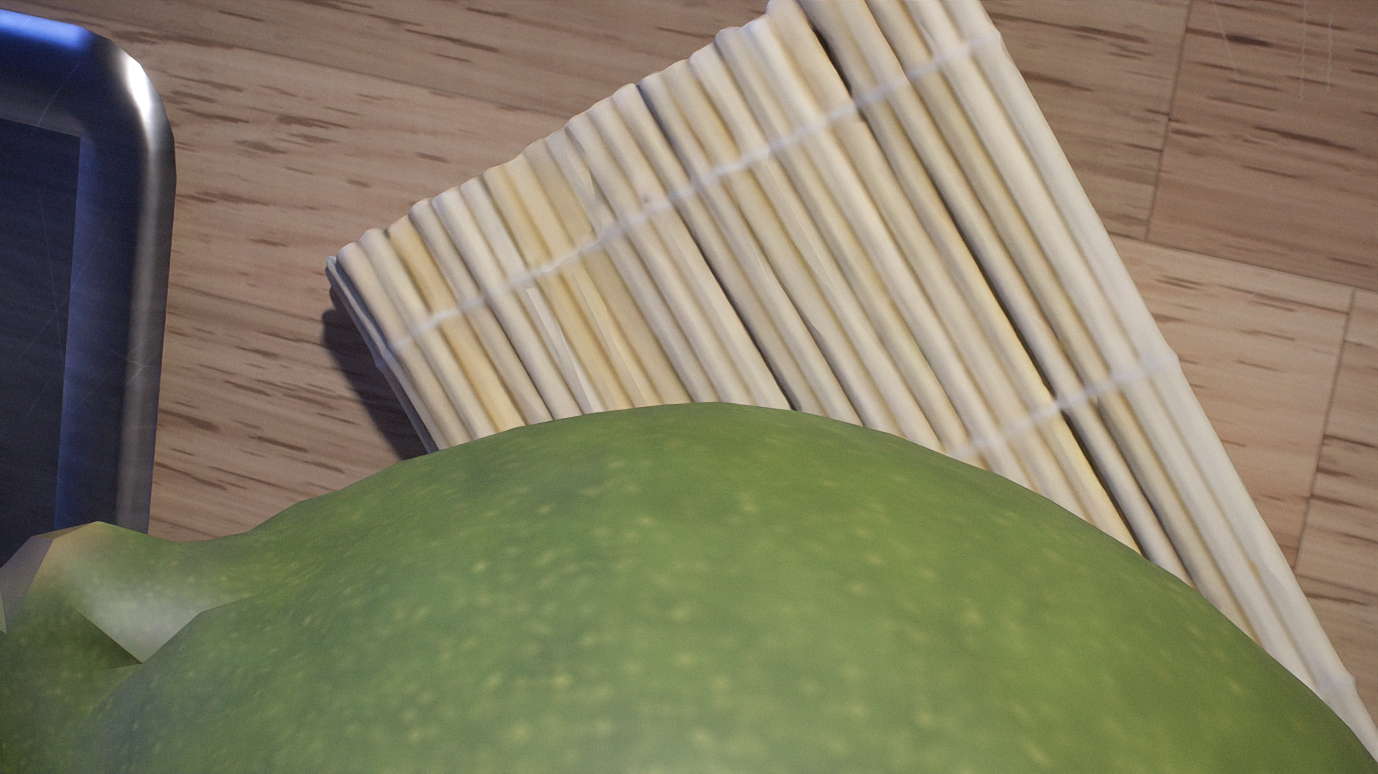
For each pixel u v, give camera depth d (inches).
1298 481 13.81
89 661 3.42
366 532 3.45
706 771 2.96
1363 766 3.58
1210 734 3.31
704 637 3.11
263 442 16.55
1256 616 13.66
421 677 3.11
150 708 3.31
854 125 14.05
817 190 14.15
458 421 15.37
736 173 14.30
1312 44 13.31
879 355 14.24
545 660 3.08
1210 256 13.76
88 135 16.46
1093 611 3.38
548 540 3.27
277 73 15.94
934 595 3.26
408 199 15.74
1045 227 13.68
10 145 16.79
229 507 16.76
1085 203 13.66
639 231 14.66
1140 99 13.74
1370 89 13.23
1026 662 3.23
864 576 3.24
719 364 14.67
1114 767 3.15
